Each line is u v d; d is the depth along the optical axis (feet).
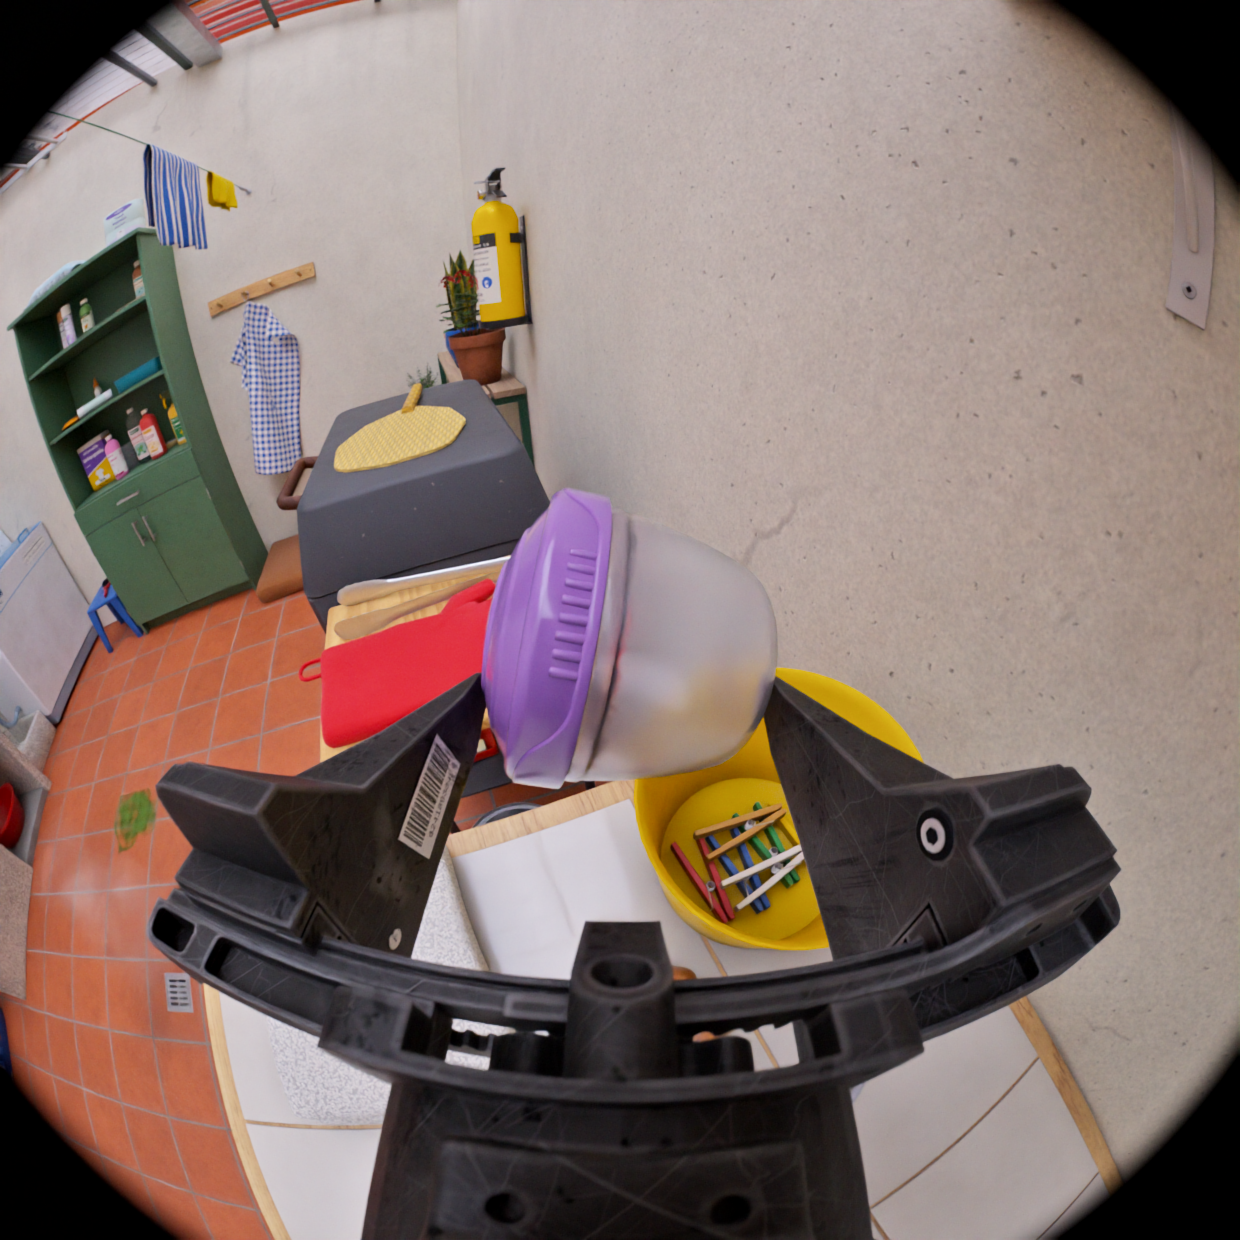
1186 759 0.333
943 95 0.305
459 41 2.537
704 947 0.885
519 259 2.772
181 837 3.067
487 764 3.278
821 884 0.285
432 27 2.292
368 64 2.438
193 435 4.323
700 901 0.959
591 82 1.167
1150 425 0.327
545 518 0.351
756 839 1.037
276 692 4.558
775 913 0.920
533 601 0.295
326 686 1.354
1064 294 0.373
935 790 0.183
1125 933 0.390
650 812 0.878
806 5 0.322
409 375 5.844
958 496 0.753
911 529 0.897
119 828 2.918
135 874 2.605
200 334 4.066
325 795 0.198
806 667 1.421
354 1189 0.347
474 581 1.780
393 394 6.145
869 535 1.026
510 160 2.451
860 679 1.189
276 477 6.039
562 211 1.992
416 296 5.326
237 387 4.877
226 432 5.183
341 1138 0.454
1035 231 0.354
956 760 0.897
